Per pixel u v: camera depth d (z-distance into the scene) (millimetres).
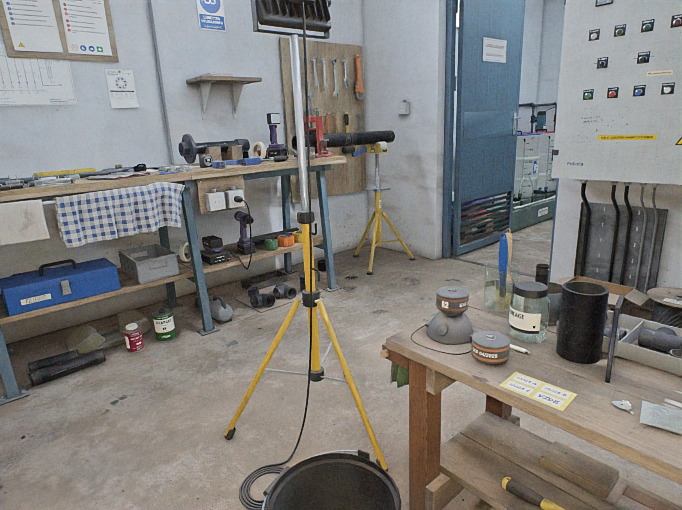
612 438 748
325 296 2853
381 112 3608
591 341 957
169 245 2690
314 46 3269
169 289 2761
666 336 990
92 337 2258
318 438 1556
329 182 3589
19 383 1998
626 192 2283
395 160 3602
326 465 1127
